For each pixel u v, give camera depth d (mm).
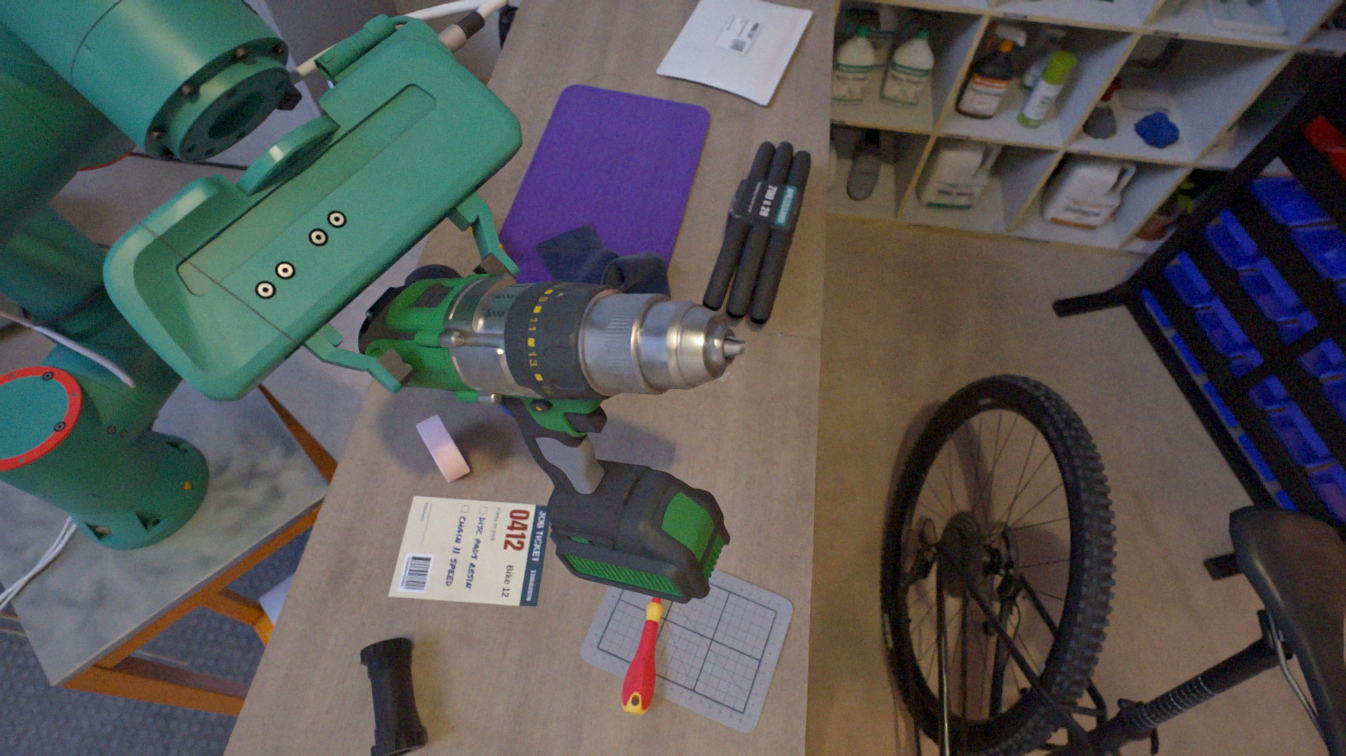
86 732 1521
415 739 618
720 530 457
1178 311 2031
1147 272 2062
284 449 932
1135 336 2129
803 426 816
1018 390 1325
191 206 295
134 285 288
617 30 1149
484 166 363
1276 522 783
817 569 1753
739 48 1104
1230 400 1905
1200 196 2369
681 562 422
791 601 720
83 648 807
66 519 877
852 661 1652
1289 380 1754
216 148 340
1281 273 1725
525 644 690
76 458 727
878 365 2045
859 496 1850
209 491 901
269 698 659
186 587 843
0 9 282
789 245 877
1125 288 2141
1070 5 1670
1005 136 1959
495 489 765
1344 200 1561
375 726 651
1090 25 1653
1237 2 1696
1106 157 2080
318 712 655
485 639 691
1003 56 1831
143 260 290
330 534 735
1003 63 1842
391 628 693
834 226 2294
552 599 712
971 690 1631
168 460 853
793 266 928
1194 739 1599
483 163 362
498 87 1073
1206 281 1926
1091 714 1043
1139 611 1733
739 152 1025
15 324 1957
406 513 749
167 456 854
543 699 667
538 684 673
